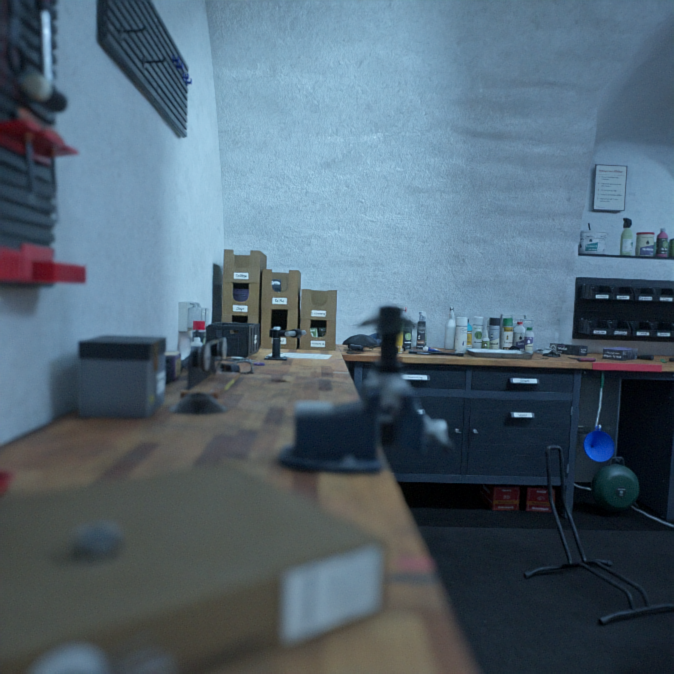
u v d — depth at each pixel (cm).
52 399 132.3
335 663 45.7
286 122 323.6
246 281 318.6
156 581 44.3
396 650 47.7
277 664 45.3
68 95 134.6
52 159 113.3
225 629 43.7
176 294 245.3
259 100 315.4
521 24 287.6
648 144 409.0
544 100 316.7
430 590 58.0
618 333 358.2
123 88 171.1
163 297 224.9
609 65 303.2
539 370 309.7
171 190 230.9
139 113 186.7
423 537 283.0
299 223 356.2
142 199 194.1
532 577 244.8
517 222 357.8
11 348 113.6
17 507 58.1
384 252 364.2
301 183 344.3
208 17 285.1
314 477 93.4
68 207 137.2
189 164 260.8
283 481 90.8
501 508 325.2
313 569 48.4
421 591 57.7
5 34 101.5
